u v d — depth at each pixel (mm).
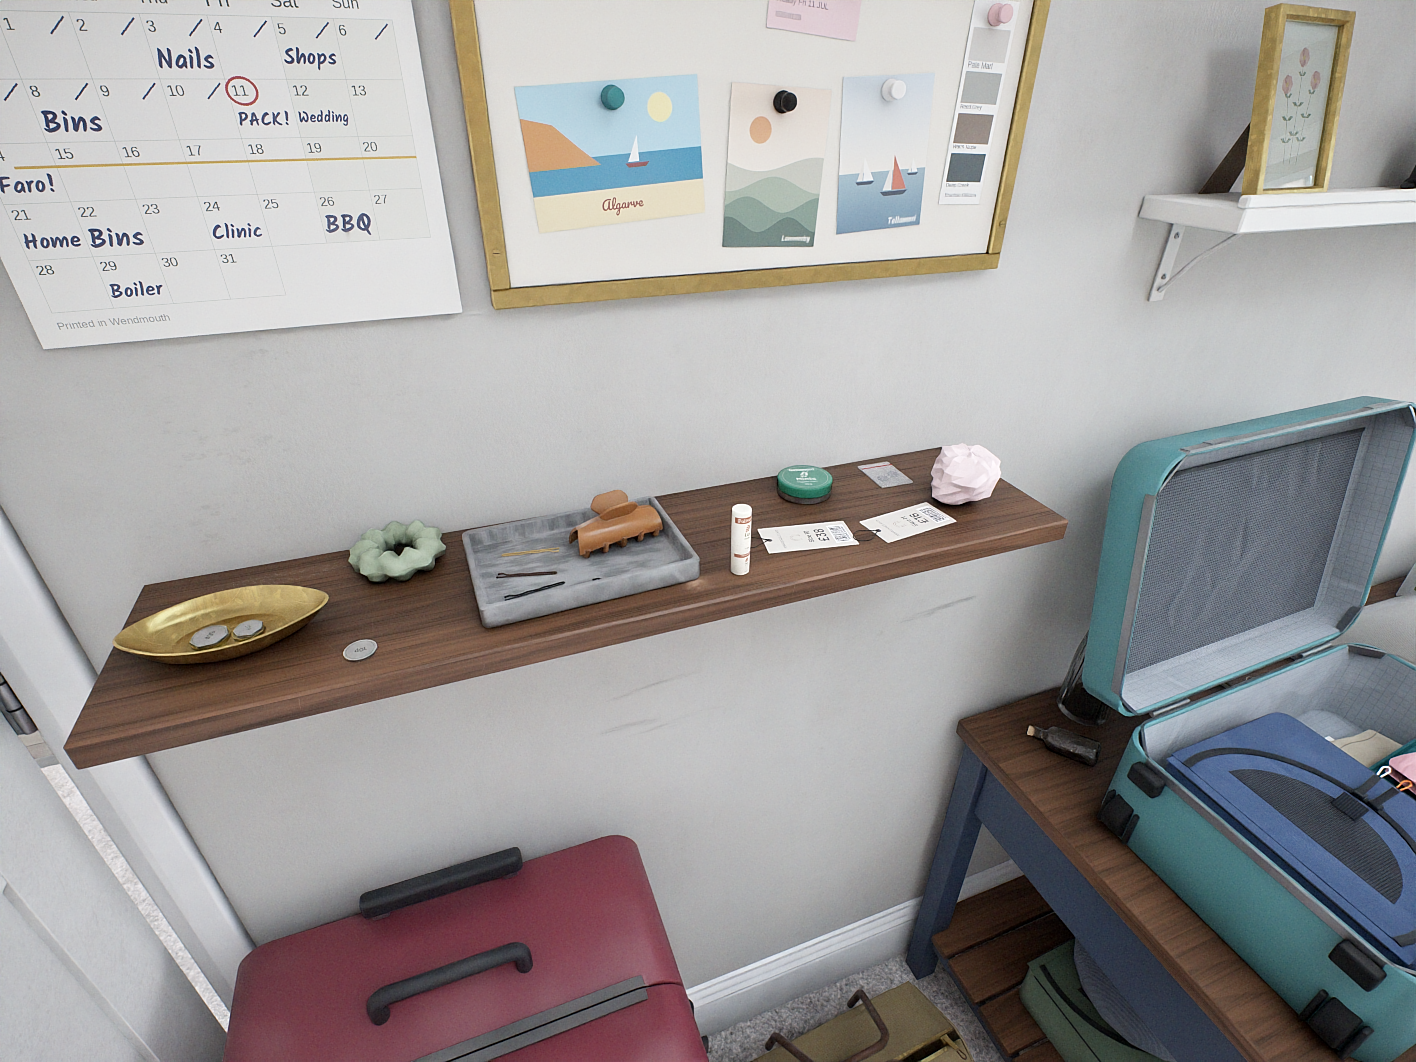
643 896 873
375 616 592
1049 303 843
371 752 806
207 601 578
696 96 588
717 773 1046
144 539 612
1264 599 1086
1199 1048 865
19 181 470
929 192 705
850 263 710
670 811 1050
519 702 848
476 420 666
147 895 1646
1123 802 956
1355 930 770
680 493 779
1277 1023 781
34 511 572
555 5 524
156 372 557
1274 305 988
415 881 835
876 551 682
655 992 770
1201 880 869
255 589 589
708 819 1092
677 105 586
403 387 629
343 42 495
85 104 463
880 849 1327
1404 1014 695
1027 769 1082
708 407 747
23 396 533
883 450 861
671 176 611
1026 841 1105
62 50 447
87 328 521
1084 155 762
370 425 634
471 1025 740
